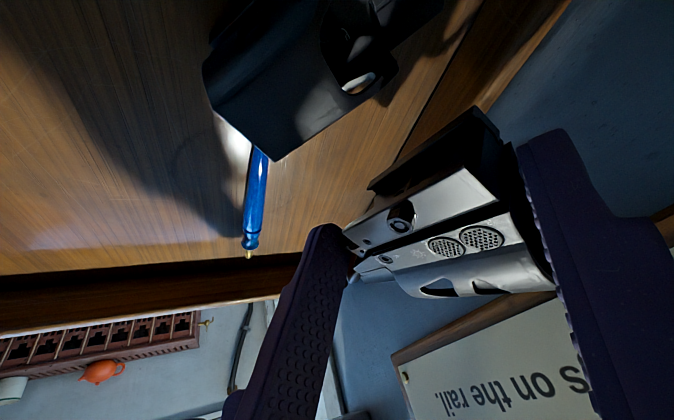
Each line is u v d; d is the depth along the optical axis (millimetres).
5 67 95
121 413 937
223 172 158
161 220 176
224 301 227
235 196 176
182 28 100
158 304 210
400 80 140
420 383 170
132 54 102
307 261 114
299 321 100
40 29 90
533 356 104
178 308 214
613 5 88
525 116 115
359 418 252
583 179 55
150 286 217
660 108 79
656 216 74
